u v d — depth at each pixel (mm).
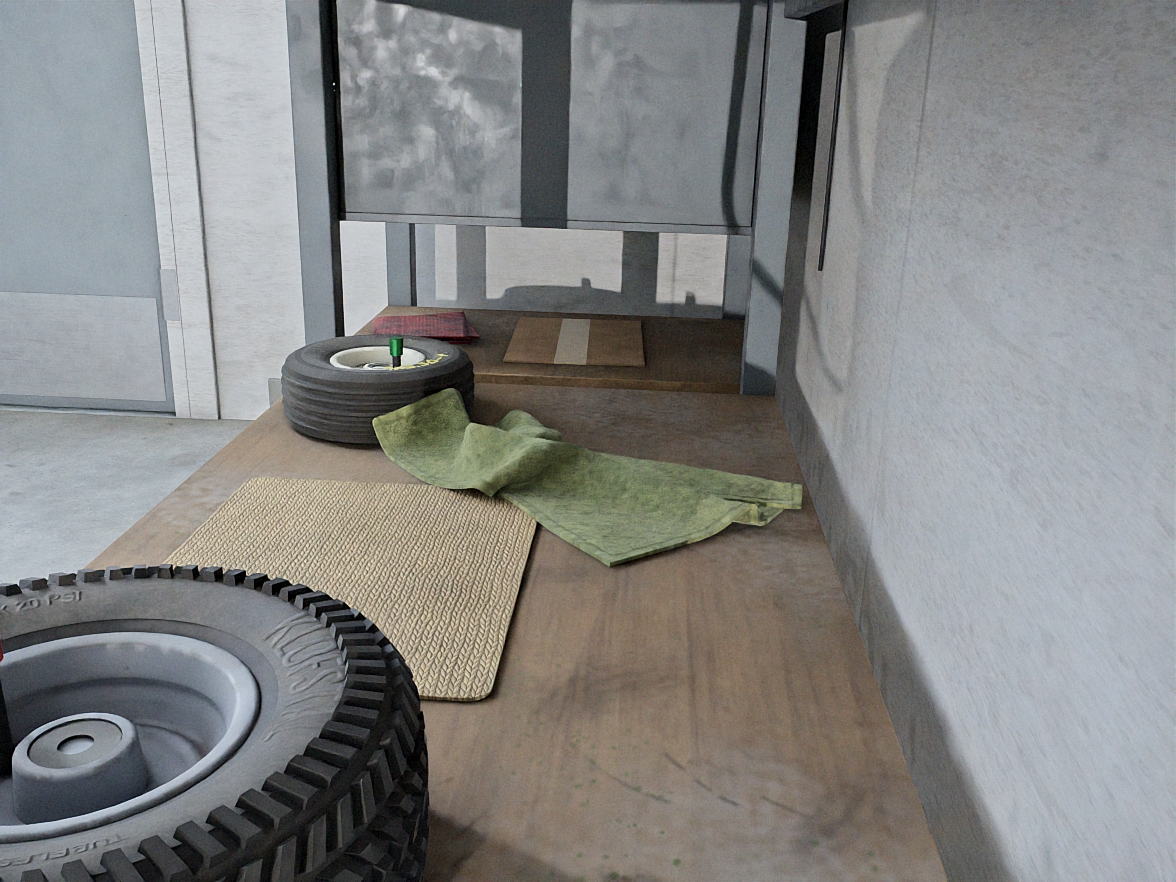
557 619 865
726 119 1416
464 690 756
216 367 2152
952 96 848
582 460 1124
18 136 2032
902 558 938
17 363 2178
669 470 1154
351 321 2104
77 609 598
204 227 2062
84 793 496
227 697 550
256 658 566
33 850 415
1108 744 519
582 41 1396
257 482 1118
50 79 1995
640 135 1429
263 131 1997
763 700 761
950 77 856
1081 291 577
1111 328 538
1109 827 514
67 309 2135
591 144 1437
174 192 2030
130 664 581
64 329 2149
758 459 1237
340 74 1428
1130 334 516
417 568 937
